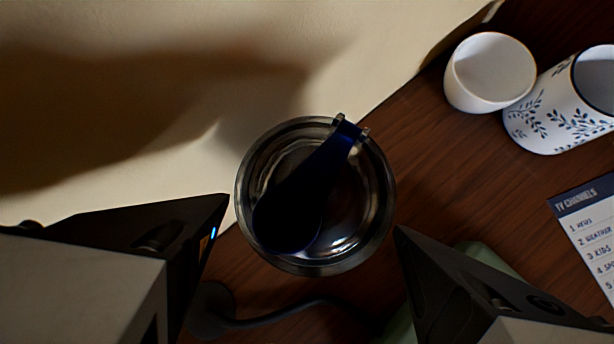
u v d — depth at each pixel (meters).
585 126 0.277
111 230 0.073
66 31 0.073
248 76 0.140
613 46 0.274
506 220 0.334
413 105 0.375
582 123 0.276
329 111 0.265
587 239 0.323
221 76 0.127
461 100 0.321
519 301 0.079
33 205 0.112
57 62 0.078
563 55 0.379
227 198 0.123
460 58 0.350
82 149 0.107
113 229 0.074
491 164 0.351
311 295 0.328
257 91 0.156
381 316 0.319
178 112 0.126
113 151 0.118
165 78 0.107
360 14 0.165
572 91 0.266
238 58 0.125
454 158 0.355
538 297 0.083
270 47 0.134
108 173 0.127
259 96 0.161
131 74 0.096
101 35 0.080
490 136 0.359
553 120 0.294
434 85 0.380
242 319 0.313
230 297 0.330
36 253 0.057
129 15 0.081
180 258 0.075
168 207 0.097
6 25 0.065
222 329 0.322
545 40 0.385
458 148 0.358
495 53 0.341
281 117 0.204
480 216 0.337
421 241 0.114
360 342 0.314
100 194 0.135
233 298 0.331
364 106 0.337
